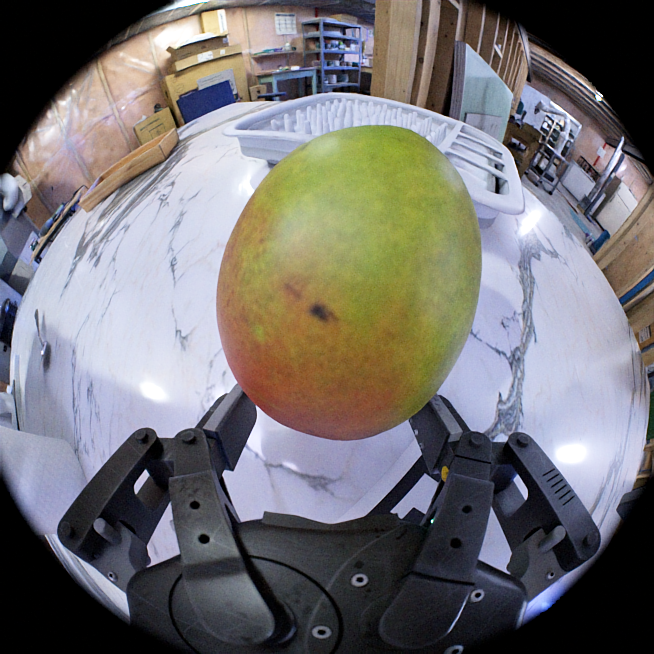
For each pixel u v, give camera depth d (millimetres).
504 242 199
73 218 326
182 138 393
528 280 179
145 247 205
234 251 51
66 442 104
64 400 127
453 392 141
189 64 727
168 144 318
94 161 937
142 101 857
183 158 310
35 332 166
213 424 67
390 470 122
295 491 118
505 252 193
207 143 331
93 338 160
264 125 220
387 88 441
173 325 164
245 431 87
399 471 122
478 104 576
